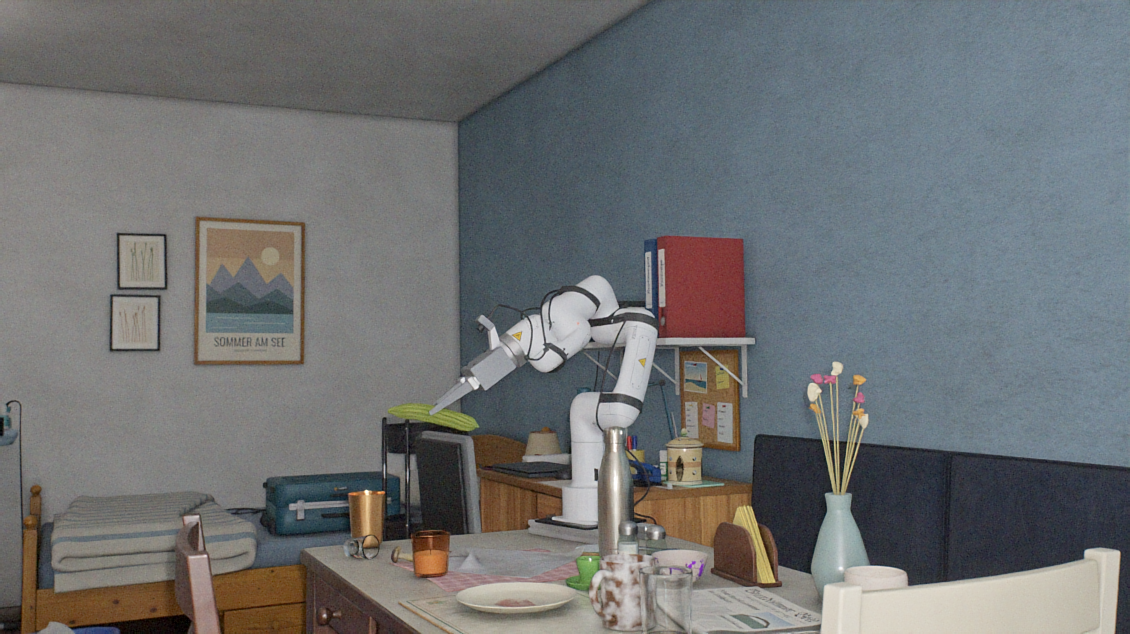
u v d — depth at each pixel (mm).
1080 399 2389
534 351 2316
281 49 4688
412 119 6013
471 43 4630
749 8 3537
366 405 5827
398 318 5924
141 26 4364
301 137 5755
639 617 1554
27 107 5225
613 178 4394
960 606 1121
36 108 5241
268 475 5599
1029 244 2515
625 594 1553
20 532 5125
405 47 4676
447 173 6082
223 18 4272
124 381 5339
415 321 5963
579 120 4686
